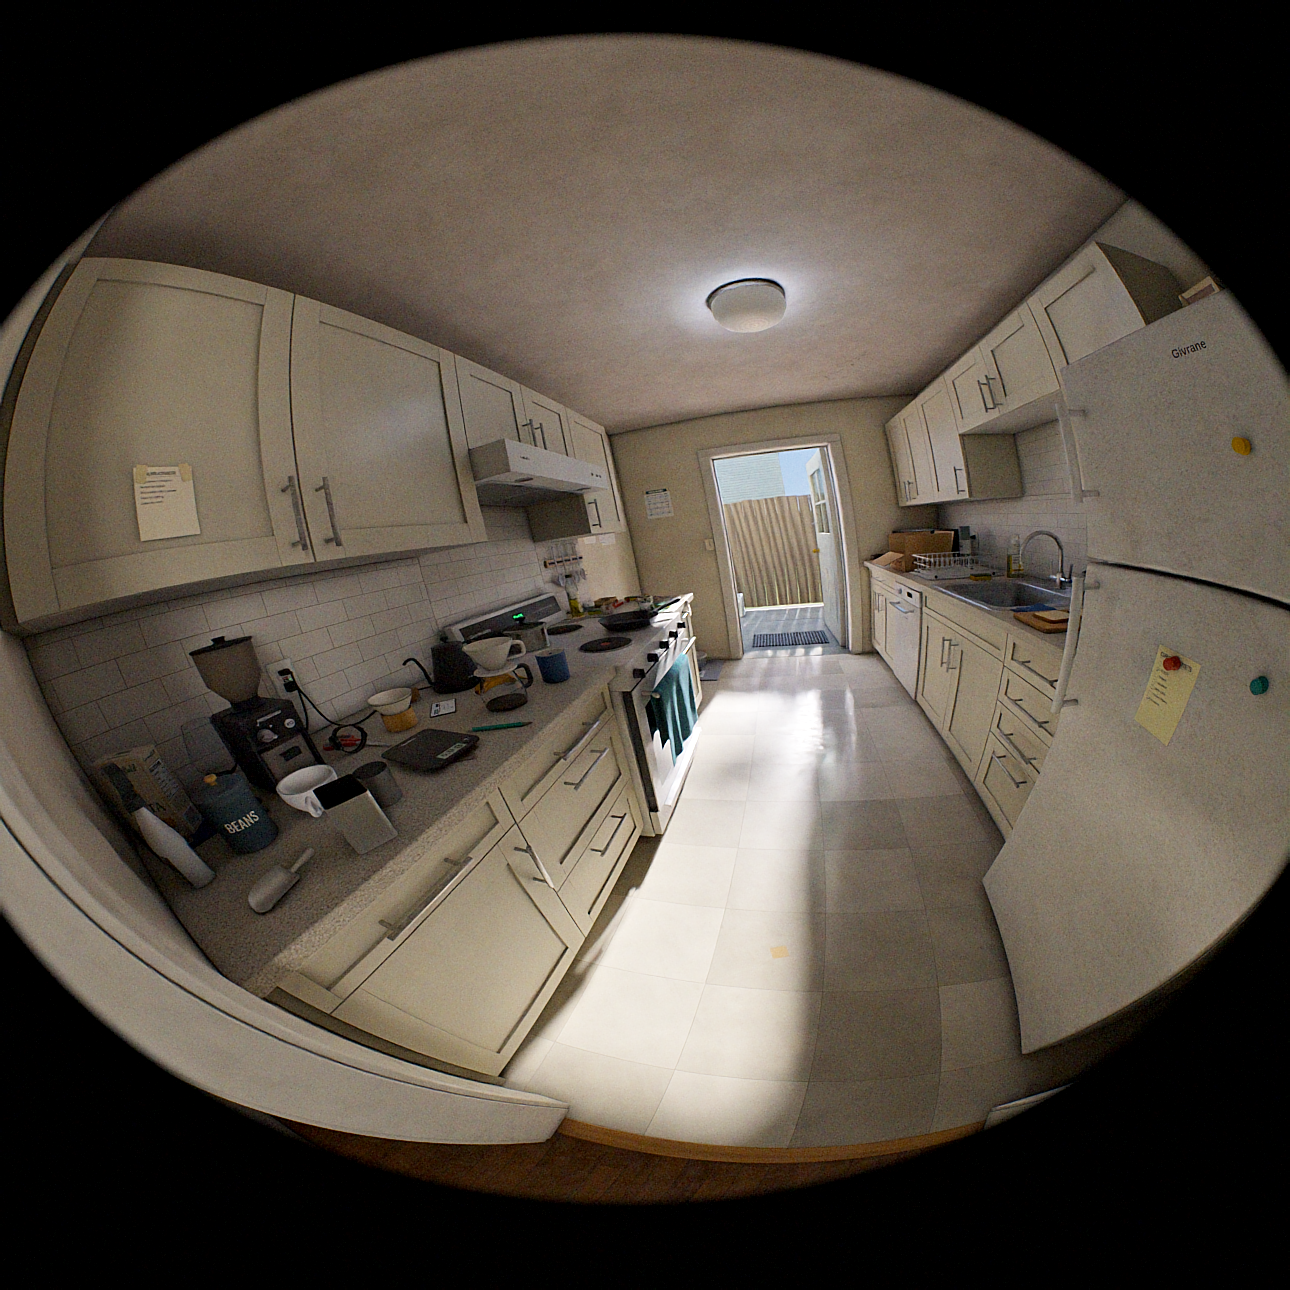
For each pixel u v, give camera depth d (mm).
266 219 307
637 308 1190
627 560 3251
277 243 410
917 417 1841
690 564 3295
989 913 673
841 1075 326
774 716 2280
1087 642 529
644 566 3423
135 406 295
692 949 847
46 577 216
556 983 681
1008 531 1640
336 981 277
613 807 1135
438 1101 153
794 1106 262
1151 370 205
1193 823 185
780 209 595
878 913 829
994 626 1081
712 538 3169
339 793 470
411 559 1247
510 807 705
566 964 741
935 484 1884
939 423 1616
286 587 837
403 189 387
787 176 446
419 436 909
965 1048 270
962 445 1466
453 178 394
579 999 693
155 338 272
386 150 236
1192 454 204
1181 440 214
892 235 634
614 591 2932
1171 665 299
